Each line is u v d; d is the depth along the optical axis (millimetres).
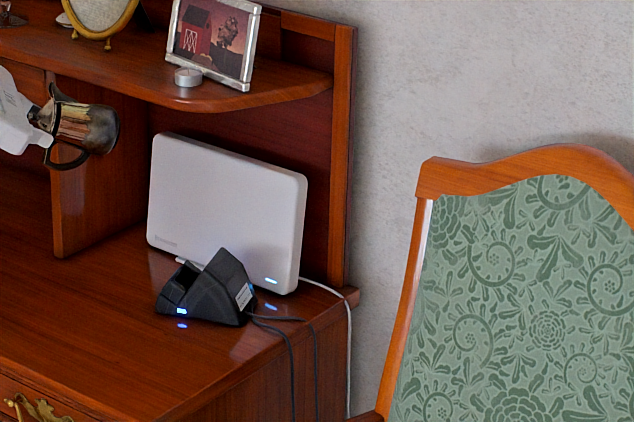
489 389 1941
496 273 1924
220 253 2157
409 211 2197
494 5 2001
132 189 2393
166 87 2062
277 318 2152
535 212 1889
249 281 2181
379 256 2257
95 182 2316
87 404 1970
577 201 1859
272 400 2162
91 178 2306
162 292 2145
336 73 2119
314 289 2240
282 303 2198
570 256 1864
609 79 1934
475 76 2055
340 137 2151
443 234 1970
